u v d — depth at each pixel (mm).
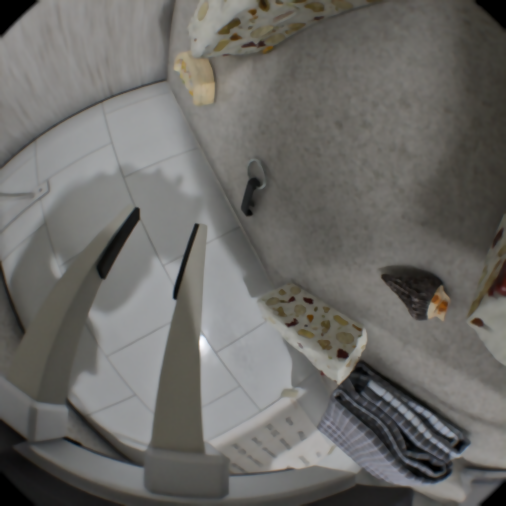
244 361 294
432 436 84
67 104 182
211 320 283
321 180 134
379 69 57
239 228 309
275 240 239
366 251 129
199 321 51
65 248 215
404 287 97
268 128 148
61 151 210
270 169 177
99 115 234
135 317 246
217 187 301
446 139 53
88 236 230
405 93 56
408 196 85
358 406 145
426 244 87
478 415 58
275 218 215
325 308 200
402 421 113
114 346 230
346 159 107
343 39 57
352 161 104
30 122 144
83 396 196
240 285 302
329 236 156
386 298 130
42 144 192
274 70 105
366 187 106
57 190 210
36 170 191
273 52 94
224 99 173
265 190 203
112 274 240
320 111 101
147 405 234
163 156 275
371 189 103
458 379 82
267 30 66
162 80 282
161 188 272
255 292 309
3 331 121
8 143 130
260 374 301
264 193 208
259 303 240
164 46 194
